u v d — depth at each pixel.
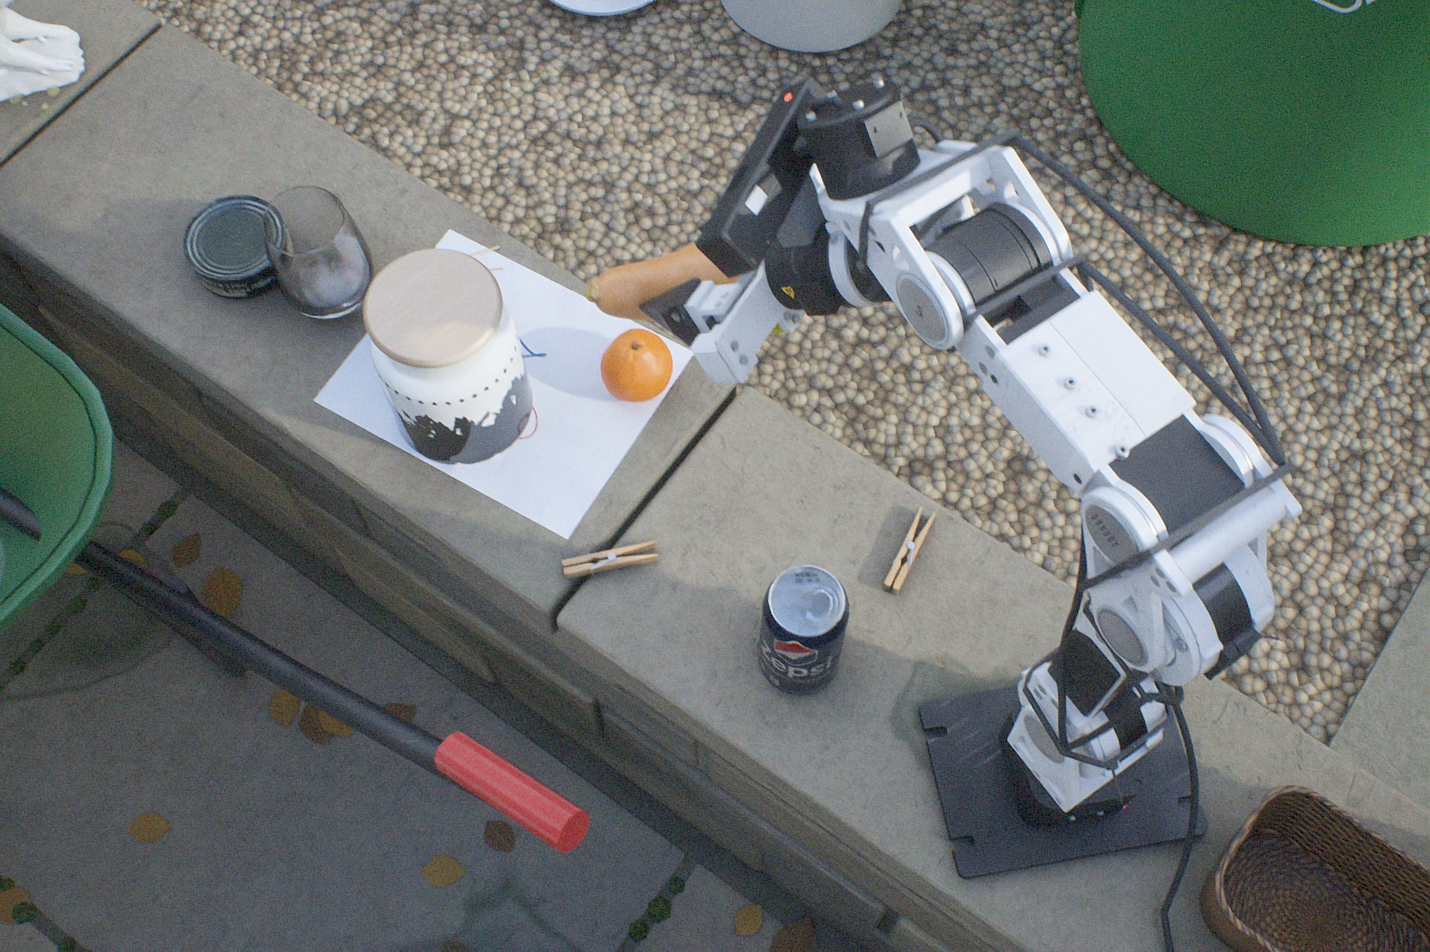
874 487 1.173
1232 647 0.751
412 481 1.175
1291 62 1.561
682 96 1.919
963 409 1.725
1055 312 0.751
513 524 1.159
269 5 1.984
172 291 1.250
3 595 1.362
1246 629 0.755
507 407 1.138
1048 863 1.044
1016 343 0.740
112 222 1.280
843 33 1.915
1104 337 0.743
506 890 1.587
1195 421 0.730
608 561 1.133
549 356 1.223
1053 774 0.973
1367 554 1.647
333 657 1.698
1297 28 1.522
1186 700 1.099
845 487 1.173
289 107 1.333
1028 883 1.042
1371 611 1.619
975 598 1.133
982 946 1.234
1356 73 1.536
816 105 0.805
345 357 1.223
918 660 1.112
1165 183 1.832
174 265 1.261
